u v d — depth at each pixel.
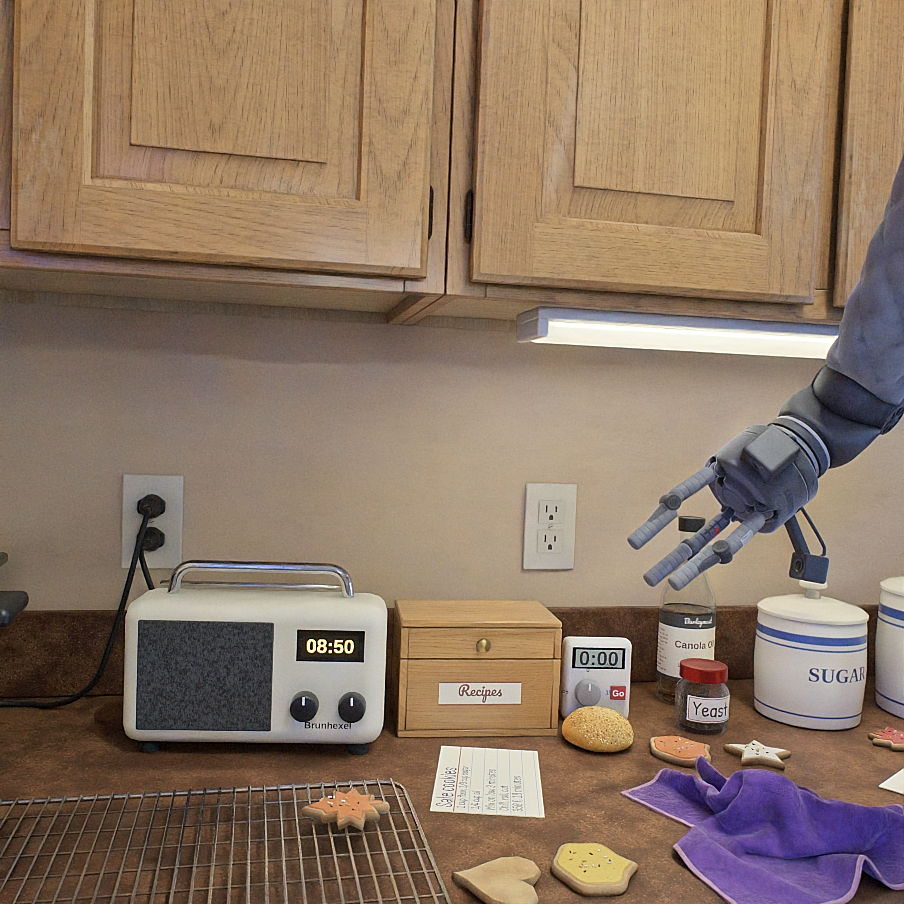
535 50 0.803
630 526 1.194
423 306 0.912
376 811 0.717
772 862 0.704
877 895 0.665
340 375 1.107
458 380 1.137
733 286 0.853
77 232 0.732
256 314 1.075
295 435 1.099
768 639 1.055
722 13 0.839
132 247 0.742
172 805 0.731
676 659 1.087
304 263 0.772
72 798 0.742
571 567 1.175
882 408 0.768
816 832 0.713
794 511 0.753
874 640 1.255
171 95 0.743
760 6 0.854
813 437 0.756
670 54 0.830
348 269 0.781
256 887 0.643
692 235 0.843
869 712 1.096
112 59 0.739
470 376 1.140
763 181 0.858
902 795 0.849
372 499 1.122
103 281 0.917
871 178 0.877
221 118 0.752
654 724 1.023
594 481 1.181
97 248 0.738
